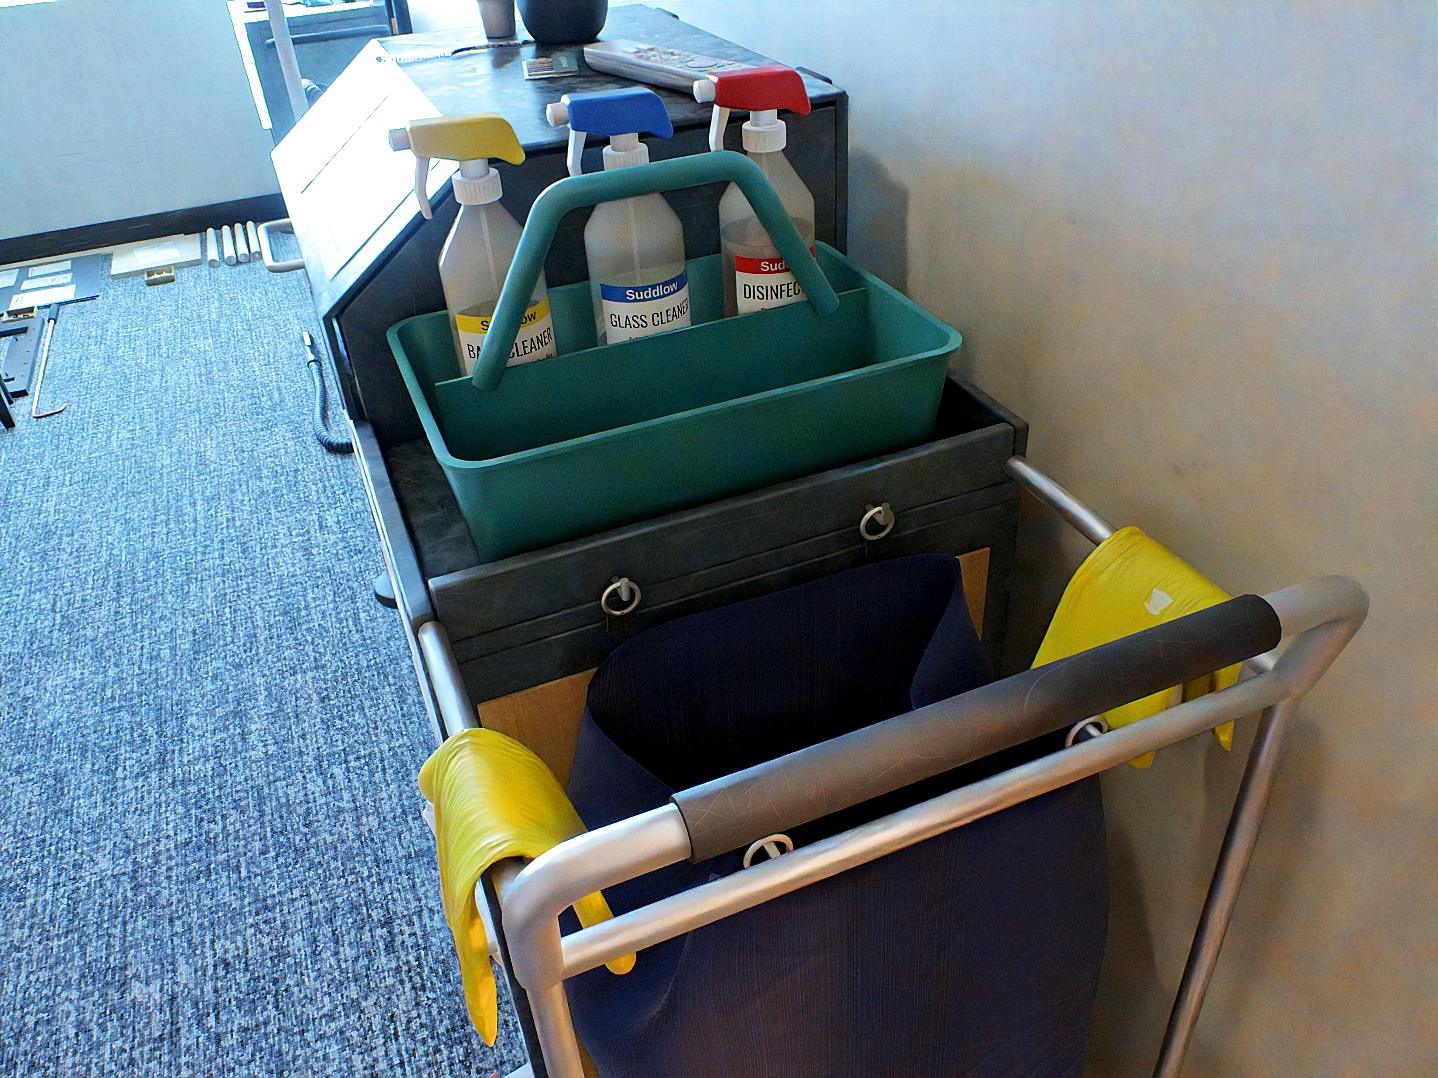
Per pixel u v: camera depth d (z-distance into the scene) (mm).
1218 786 896
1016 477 893
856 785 510
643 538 803
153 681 2273
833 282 1034
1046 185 898
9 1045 1621
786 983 680
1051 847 713
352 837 1905
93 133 4287
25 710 2223
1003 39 900
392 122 1114
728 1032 691
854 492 857
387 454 1013
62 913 1809
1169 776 953
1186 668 564
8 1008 1672
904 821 602
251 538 2689
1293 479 741
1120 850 1054
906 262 1135
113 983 1697
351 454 2999
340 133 1219
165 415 3254
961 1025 787
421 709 2158
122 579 2579
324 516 2751
